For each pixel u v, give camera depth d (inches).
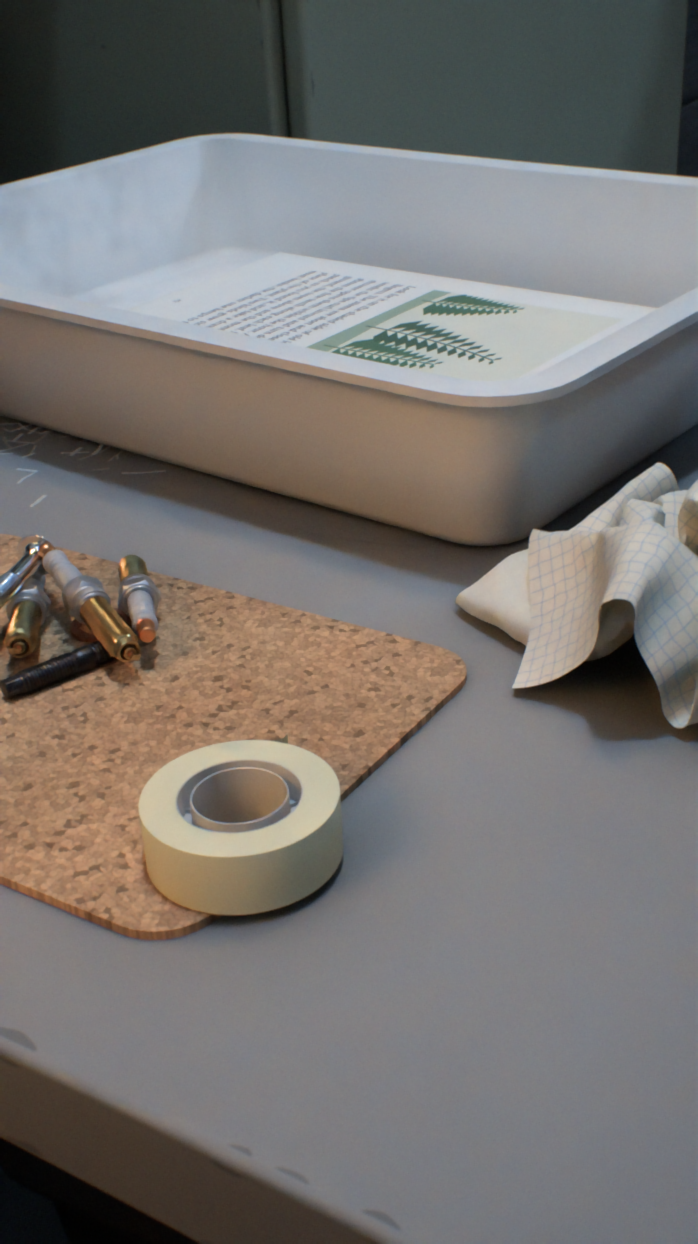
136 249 36.65
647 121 66.68
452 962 14.80
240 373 23.90
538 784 17.40
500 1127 12.95
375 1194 12.40
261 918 15.53
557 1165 12.57
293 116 45.41
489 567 22.45
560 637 19.17
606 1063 13.53
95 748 18.36
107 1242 30.89
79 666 19.84
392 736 18.24
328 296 32.55
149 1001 14.54
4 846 16.68
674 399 25.37
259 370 23.57
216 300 32.71
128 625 21.02
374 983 14.59
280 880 15.30
